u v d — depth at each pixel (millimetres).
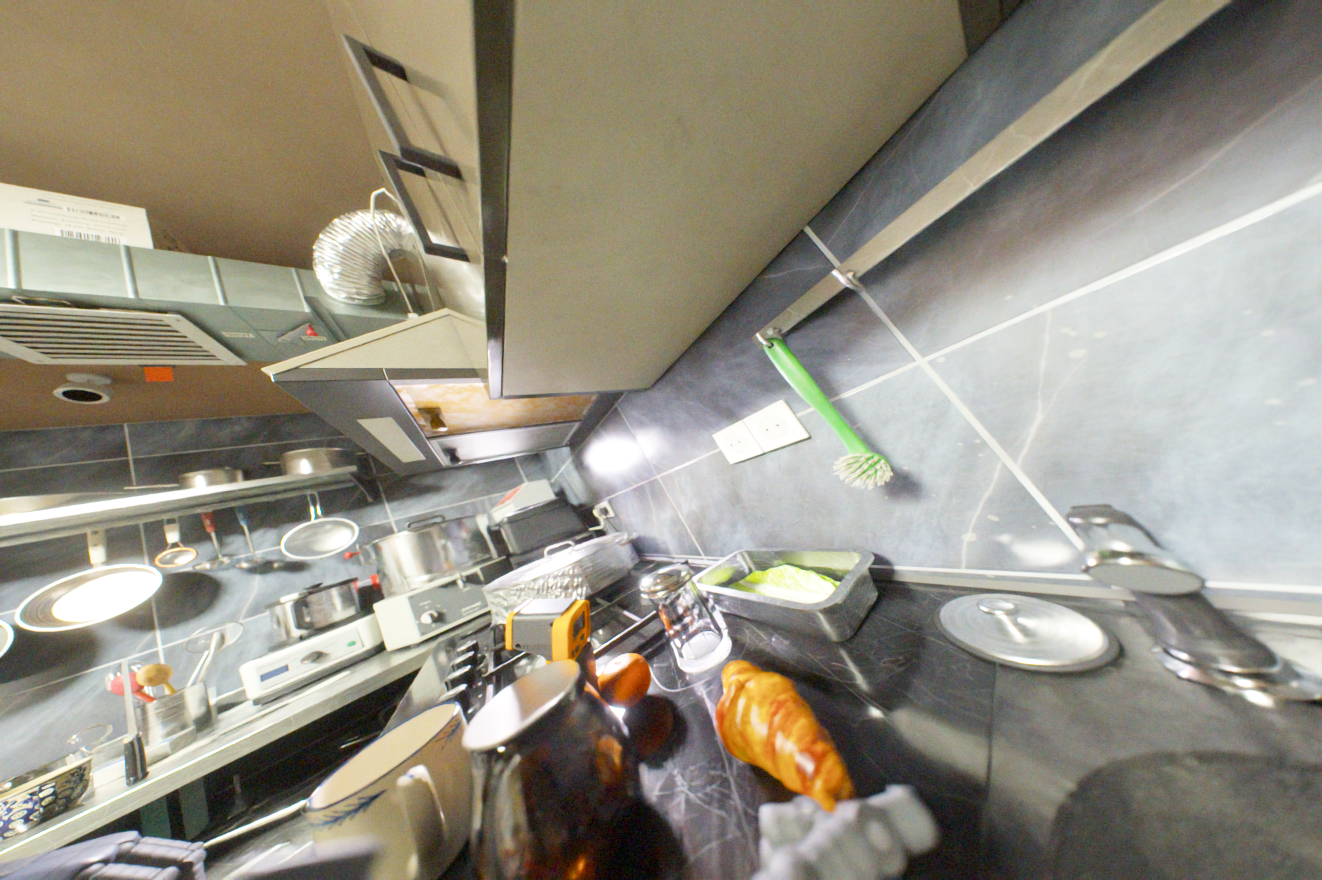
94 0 567
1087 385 220
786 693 214
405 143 192
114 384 917
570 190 210
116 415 1029
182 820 800
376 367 412
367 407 459
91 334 670
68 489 953
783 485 464
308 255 1091
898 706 211
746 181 248
